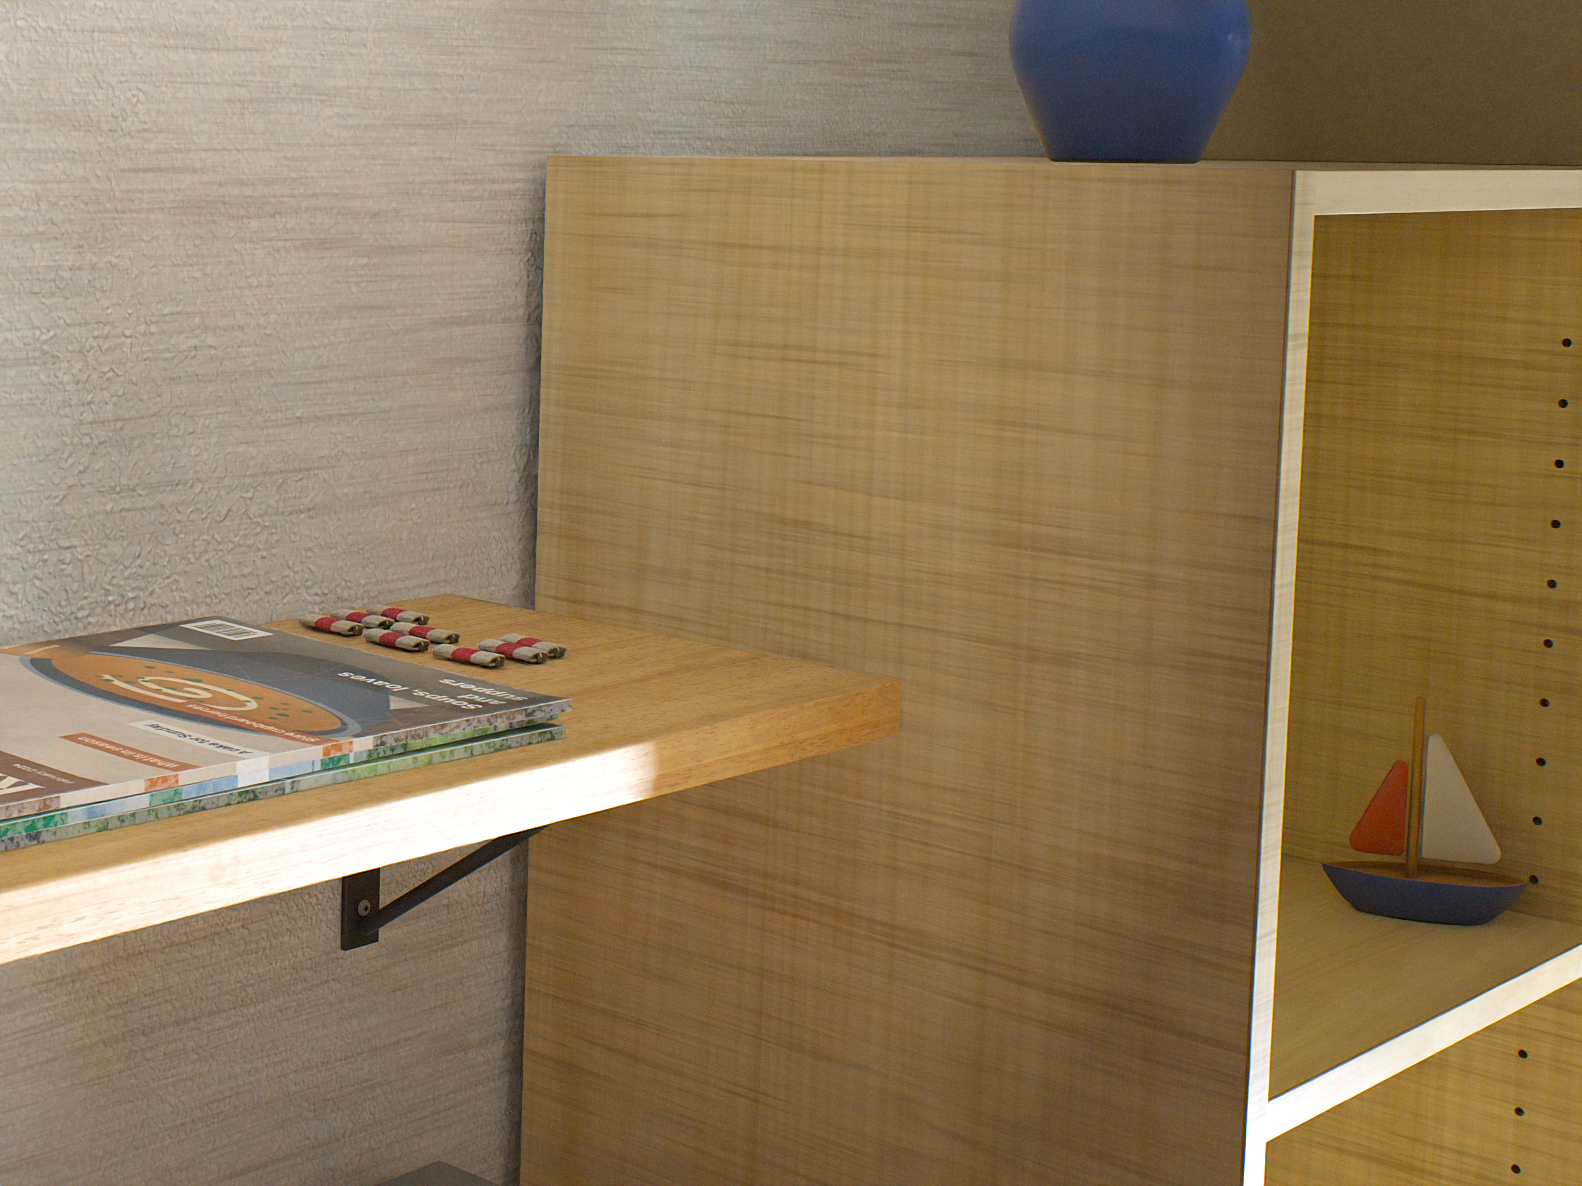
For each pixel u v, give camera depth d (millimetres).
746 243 1206
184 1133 1204
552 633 1190
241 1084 1226
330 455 1233
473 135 1282
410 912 1295
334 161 1220
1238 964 1042
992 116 1590
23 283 1103
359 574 1252
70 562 1132
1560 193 1180
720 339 1220
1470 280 1382
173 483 1168
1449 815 1358
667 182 1239
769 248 1196
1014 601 1110
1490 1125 1396
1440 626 1403
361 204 1234
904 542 1149
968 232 1118
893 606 1155
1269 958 1044
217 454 1185
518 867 1348
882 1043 1171
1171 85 1220
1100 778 1083
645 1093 1277
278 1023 1239
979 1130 1135
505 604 1325
